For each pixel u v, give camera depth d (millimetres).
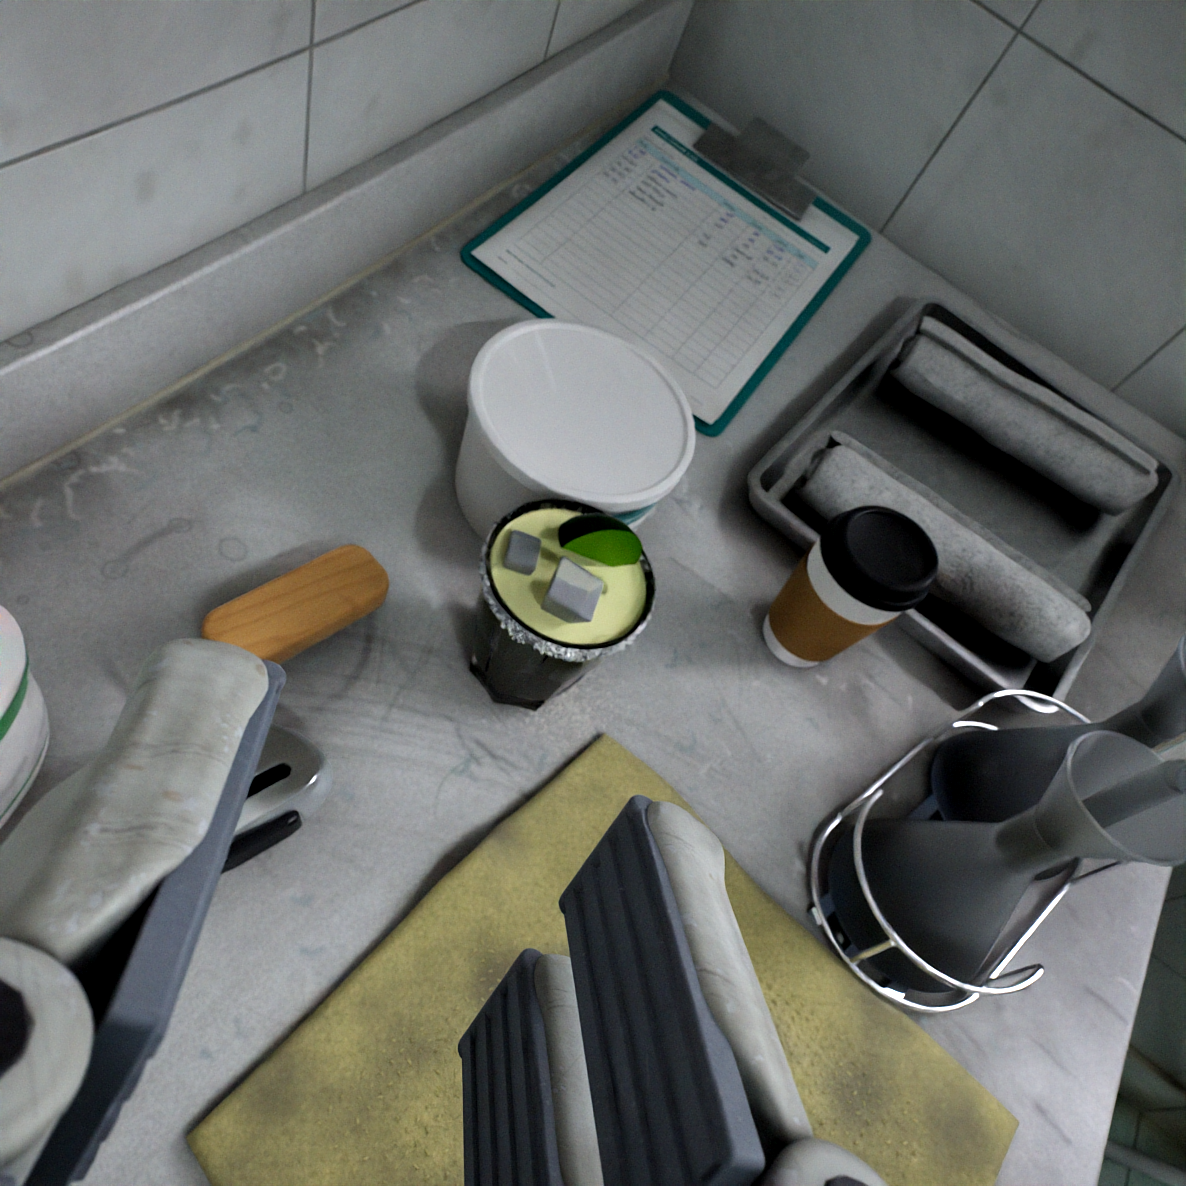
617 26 784
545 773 525
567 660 462
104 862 78
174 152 488
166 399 571
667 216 801
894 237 926
